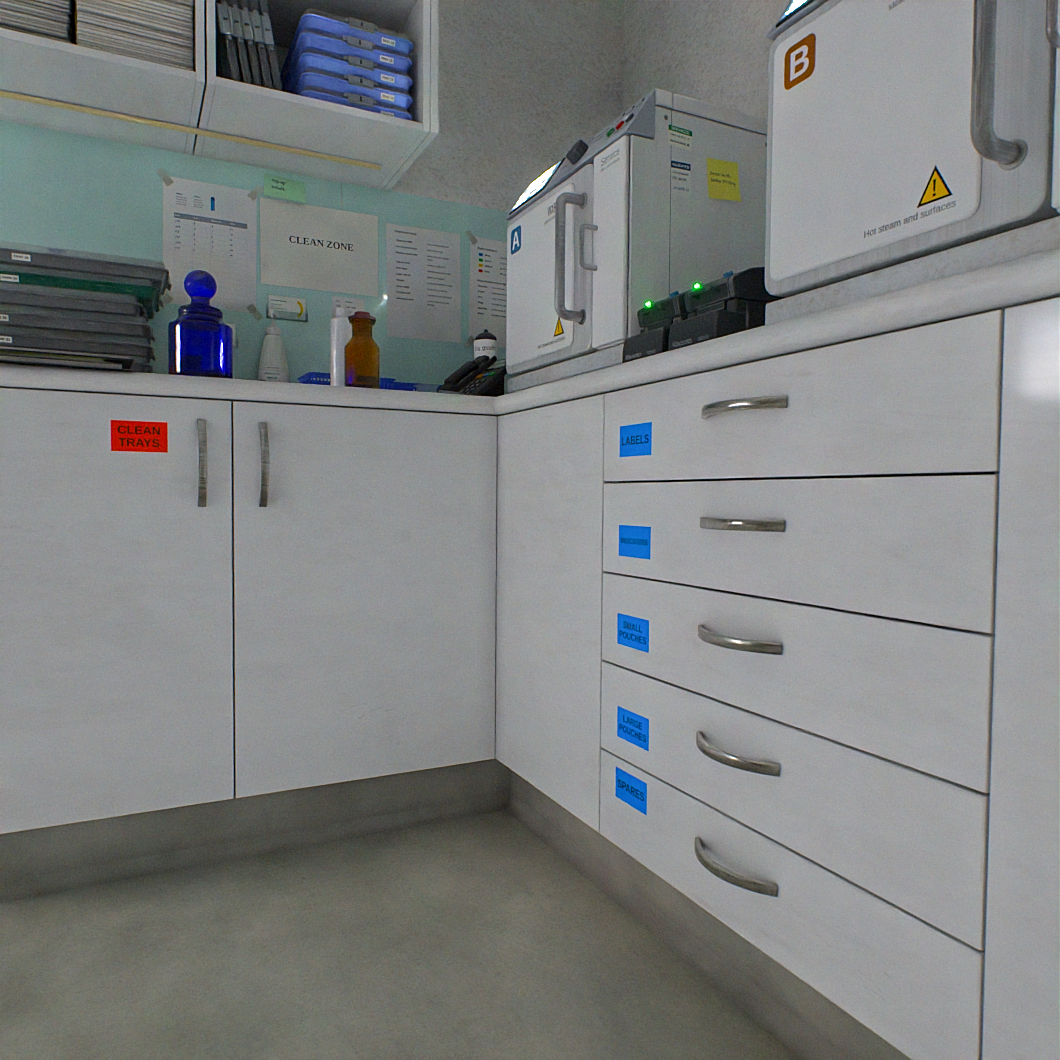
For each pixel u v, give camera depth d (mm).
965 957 731
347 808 1603
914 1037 780
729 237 1430
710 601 1048
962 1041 734
